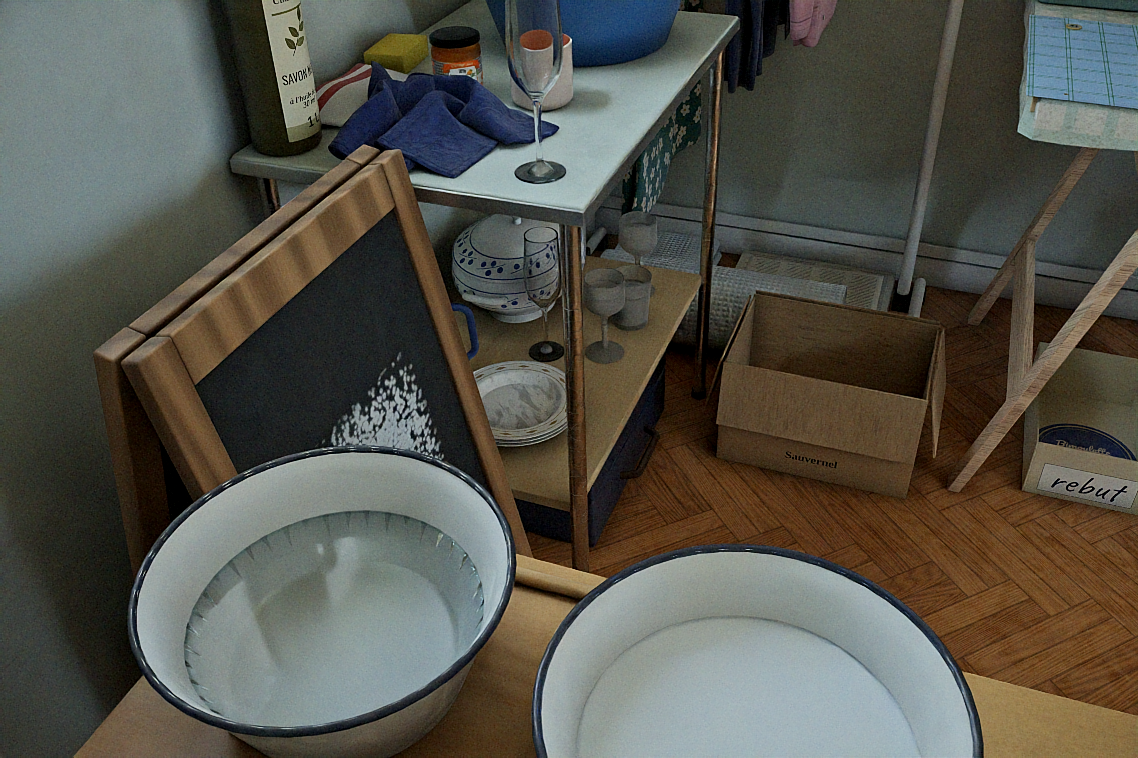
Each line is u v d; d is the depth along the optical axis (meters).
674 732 0.489
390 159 1.072
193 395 0.829
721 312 2.013
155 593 0.533
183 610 0.551
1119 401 1.945
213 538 0.580
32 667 1.073
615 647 0.523
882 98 2.130
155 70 1.077
